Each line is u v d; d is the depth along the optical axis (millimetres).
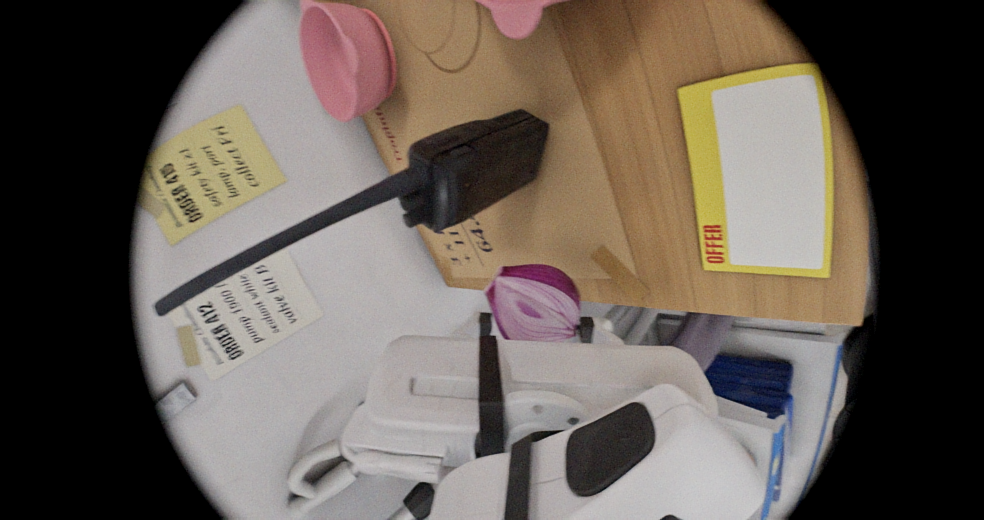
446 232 429
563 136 243
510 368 191
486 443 157
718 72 157
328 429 414
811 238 162
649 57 176
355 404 439
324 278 412
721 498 87
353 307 438
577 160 246
